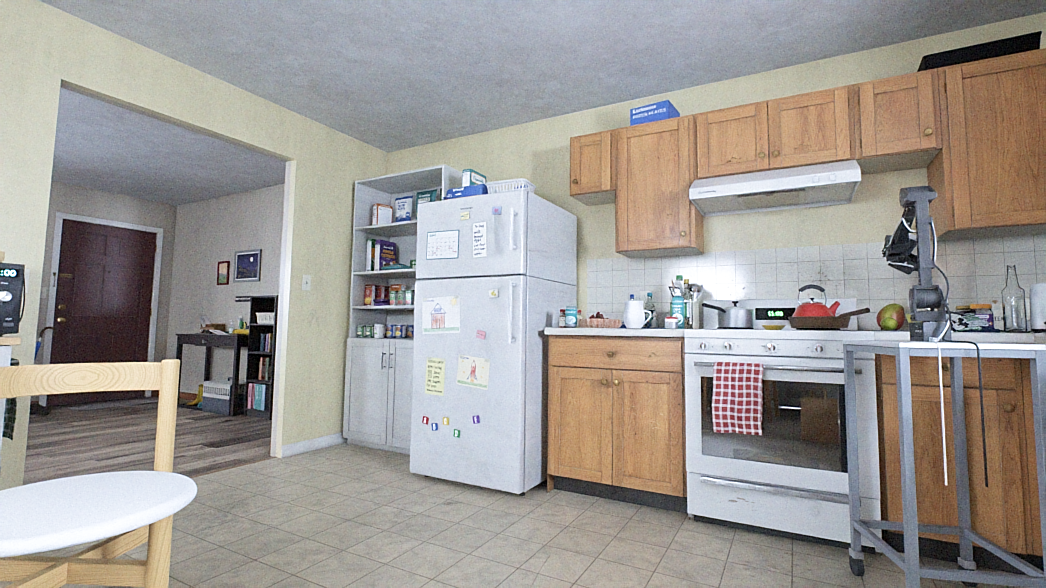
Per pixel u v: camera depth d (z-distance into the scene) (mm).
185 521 2251
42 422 4411
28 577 1196
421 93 3215
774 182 2396
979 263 2358
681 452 2372
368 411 3642
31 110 2287
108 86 2552
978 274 2357
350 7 2351
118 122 3730
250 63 2866
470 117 3575
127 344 5841
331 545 2027
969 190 2152
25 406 2240
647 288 3123
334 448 3628
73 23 2431
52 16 2361
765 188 2414
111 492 1306
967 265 2379
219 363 5630
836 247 2647
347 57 2792
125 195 5862
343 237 3872
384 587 1706
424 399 2906
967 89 2183
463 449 2747
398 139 4013
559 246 3088
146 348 6010
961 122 2178
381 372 3611
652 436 2451
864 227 2594
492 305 2729
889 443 1989
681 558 1950
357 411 3696
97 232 5615
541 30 2517
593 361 2623
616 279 3226
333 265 3780
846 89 2402
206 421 4565
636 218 2867
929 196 1713
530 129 3635
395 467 3161
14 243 2224
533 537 2131
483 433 2692
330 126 3765
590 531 2201
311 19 2447
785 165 2506
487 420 2686
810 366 2045
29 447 3529
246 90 3199
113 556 1408
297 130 3535
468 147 3898
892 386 1999
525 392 2660
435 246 2953
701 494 2270
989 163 2127
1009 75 2117
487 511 2425
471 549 2008
